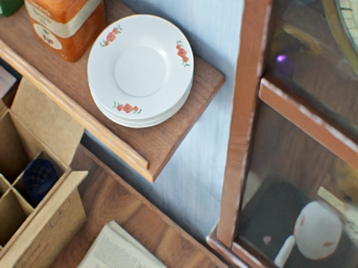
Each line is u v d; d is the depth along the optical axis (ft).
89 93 2.575
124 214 4.101
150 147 2.462
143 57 2.558
